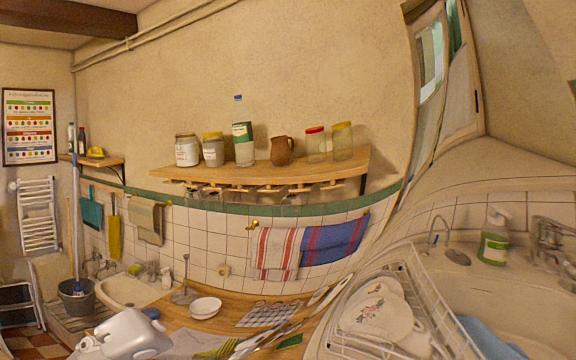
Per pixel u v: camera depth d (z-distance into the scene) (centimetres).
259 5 95.5
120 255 138.4
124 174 151.9
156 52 145.6
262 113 88.1
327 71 68.3
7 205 160.4
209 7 117.9
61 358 73.1
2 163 170.3
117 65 175.5
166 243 111.5
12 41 200.8
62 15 135.4
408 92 36.8
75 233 146.1
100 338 28.0
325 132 64.6
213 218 93.8
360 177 46.5
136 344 22.6
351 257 26.2
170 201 116.4
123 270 132.4
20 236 150.6
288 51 82.7
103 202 164.5
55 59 221.7
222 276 75.5
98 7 150.3
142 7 155.4
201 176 80.1
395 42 45.3
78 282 130.9
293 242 53.7
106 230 156.0
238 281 70.0
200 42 120.3
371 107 50.8
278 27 87.4
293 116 76.8
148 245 121.4
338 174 41.6
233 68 103.0
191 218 103.5
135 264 124.2
